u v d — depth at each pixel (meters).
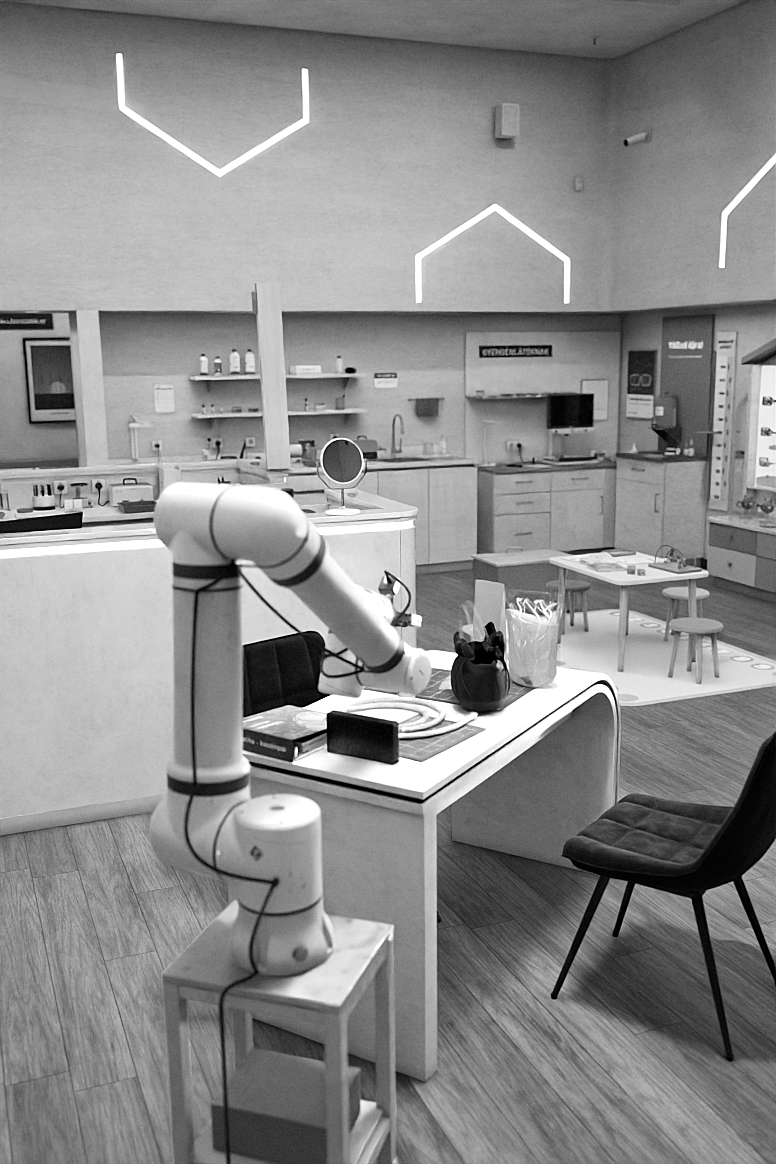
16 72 7.396
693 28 8.001
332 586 2.122
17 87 7.415
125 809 4.302
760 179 7.503
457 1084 2.697
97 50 7.550
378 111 8.329
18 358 9.295
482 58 8.545
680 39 8.146
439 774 2.643
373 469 8.625
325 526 4.313
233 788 2.116
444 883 3.724
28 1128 2.562
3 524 4.116
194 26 7.746
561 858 3.831
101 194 7.731
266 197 8.147
